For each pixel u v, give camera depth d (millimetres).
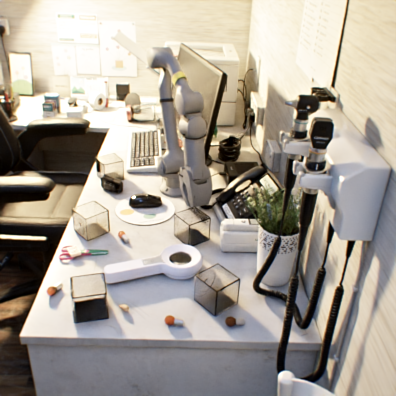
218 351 1073
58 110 2299
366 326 800
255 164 1741
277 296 1158
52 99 2263
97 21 2434
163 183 1647
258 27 2152
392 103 724
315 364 1094
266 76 1894
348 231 772
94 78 2480
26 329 1043
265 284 1212
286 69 1512
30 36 2468
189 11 2413
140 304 1128
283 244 1126
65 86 2516
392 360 698
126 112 2205
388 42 745
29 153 2143
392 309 703
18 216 1804
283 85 1552
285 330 965
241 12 2417
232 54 2180
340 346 914
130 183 1682
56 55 2515
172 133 1559
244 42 2490
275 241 1038
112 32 2459
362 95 849
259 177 1490
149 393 1141
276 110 1661
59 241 1735
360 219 761
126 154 1906
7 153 1996
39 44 2488
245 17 2429
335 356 934
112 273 1166
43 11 2408
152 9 2407
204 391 1139
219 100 1533
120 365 1094
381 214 752
